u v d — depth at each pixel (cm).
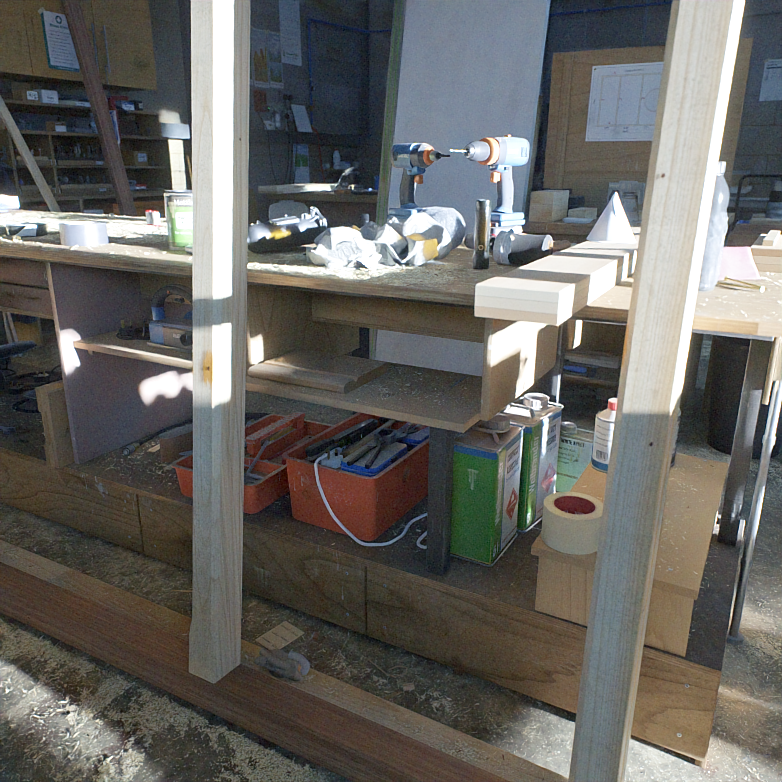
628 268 128.5
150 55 467.9
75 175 467.7
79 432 202.6
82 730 140.9
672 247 87.8
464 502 152.1
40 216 255.8
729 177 286.0
